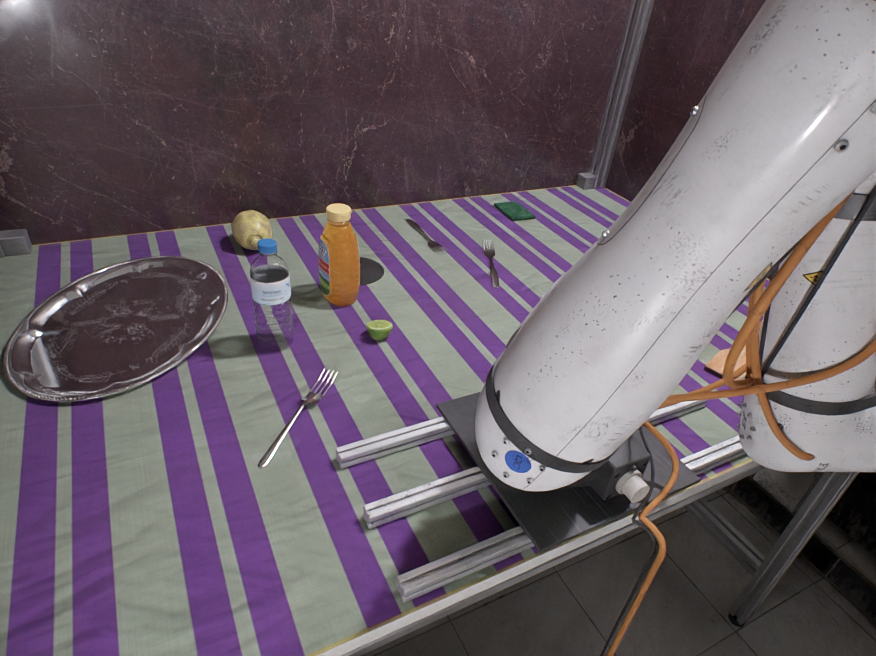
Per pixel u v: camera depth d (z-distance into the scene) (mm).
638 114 1504
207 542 618
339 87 1197
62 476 670
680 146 342
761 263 342
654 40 1416
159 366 836
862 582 1547
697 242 337
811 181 299
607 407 411
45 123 999
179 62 1042
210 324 924
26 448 698
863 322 492
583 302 396
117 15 964
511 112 1424
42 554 589
